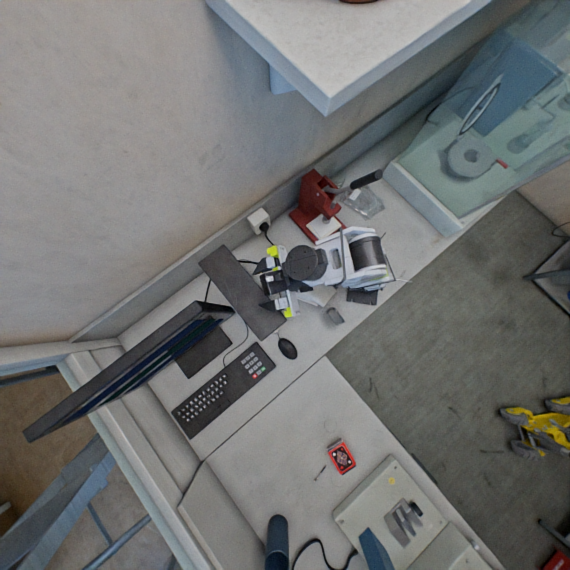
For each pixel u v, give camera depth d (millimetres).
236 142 413
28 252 321
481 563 558
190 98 298
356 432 677
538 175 498
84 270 420
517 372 1466
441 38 590
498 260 1614
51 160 253
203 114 328
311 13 203
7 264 315
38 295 396
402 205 823
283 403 692
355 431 677
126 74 236
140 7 206
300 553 604
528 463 1365
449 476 1350
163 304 750
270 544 556
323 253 261
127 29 211
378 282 409
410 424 1405
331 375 708
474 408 1423
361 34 198
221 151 406
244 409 689
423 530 604
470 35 686
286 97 405
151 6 210
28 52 185
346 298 750
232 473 655
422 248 791
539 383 1453
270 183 611
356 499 618
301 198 716
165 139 320
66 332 543
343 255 267
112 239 404
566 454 1120
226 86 317
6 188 247
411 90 724
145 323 738
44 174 259
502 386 1449
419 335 1510
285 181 658
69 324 525
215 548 499
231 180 491
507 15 746
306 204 716
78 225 339
